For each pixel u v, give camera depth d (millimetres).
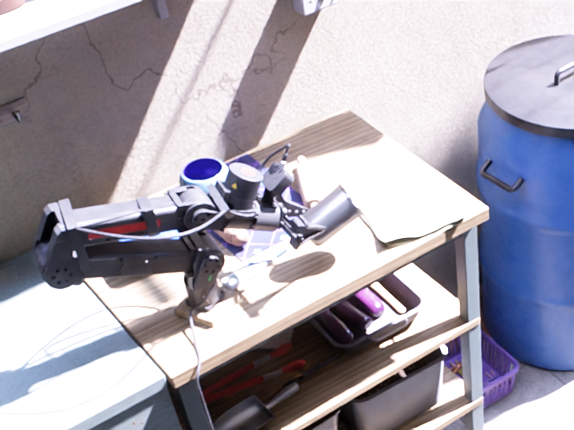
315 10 2234
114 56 2028
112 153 2145
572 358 2937
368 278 2085
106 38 1996
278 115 2376
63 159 2077
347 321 2415
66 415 1816
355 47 2414
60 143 2054
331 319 2397
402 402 2541
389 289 2525
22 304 2013
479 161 2690
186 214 1814
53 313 1995
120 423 1878
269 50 2262
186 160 2277
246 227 1908
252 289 2039
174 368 1893
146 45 2061
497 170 2584
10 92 1927
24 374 1884
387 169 2308
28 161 2029
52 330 1963
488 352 2970
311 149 2363
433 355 2601
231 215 1852
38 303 2015
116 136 2129
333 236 2149
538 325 2863
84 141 2087
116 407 1845
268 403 2242
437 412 2631
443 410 2636
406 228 2157
